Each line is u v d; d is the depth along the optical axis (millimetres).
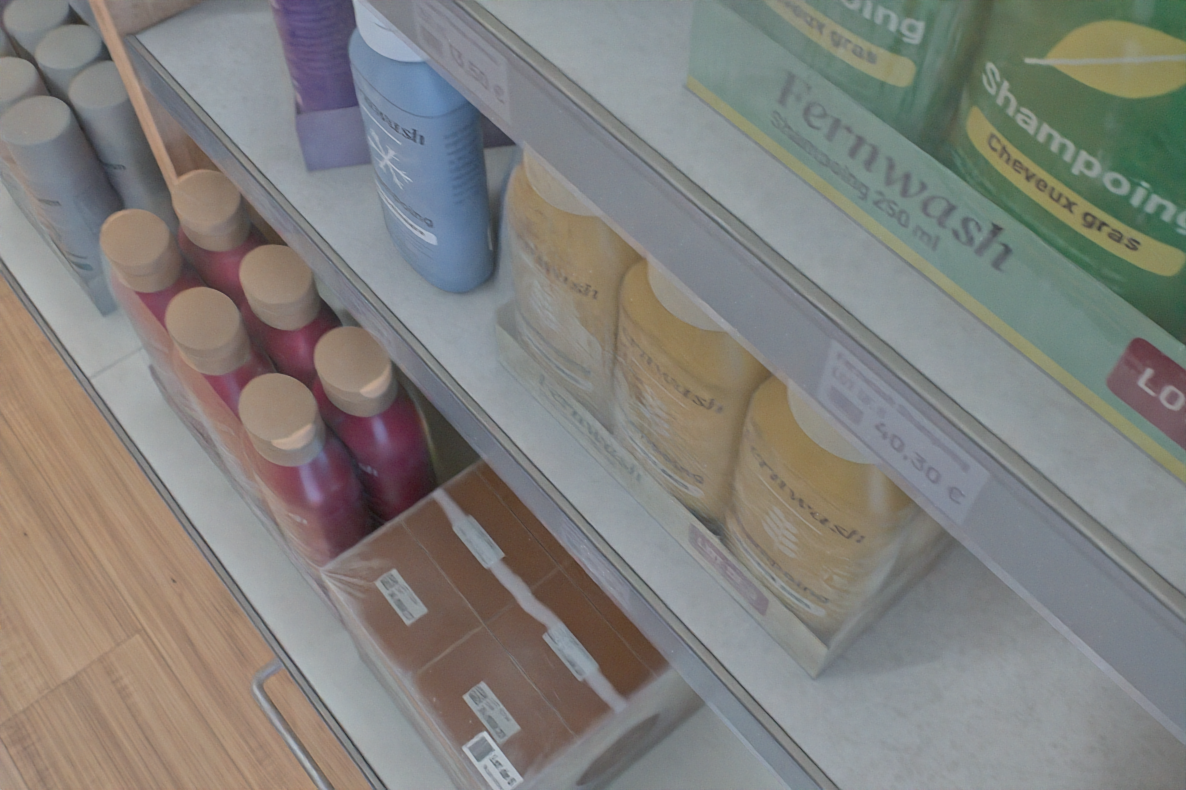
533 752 669
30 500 1440
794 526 468
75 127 893
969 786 513
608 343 534
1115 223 252
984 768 517
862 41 283
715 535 572
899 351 298
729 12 313
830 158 314
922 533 502
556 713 681
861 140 300
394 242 667
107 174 954
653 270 449
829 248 316
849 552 454
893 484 424
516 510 752
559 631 708
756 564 519
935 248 301
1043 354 291
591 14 367
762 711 529
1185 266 250
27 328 1581
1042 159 258
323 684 845
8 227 1077
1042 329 286
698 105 345
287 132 727
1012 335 296
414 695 687
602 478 596
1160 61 221
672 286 445
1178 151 231
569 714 681
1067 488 276
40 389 1528
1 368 1545
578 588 723
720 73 332
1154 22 218
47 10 951
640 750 797
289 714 1297
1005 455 279
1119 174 244
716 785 807
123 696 1307
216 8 790
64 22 949
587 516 584
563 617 713
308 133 683
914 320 303
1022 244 276
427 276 654
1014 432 285
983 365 295
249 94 745
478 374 630
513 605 717
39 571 1388
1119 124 237
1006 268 284
